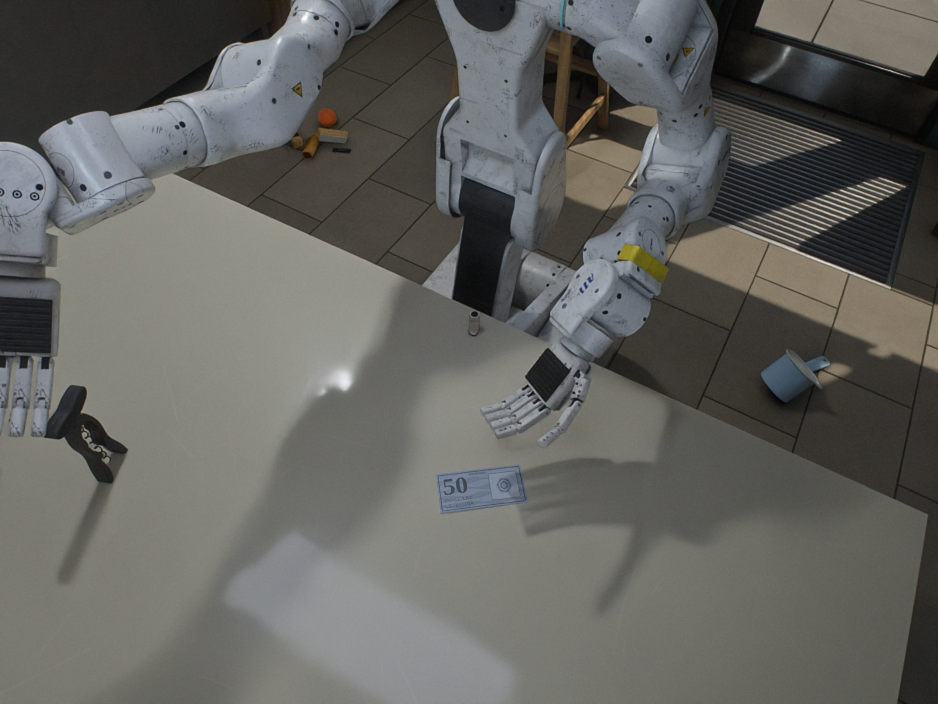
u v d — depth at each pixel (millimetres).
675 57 896
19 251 641
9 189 634
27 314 681
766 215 2572
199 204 1387
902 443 1981
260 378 1132
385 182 2631
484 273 1384
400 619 904
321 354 1165
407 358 1164
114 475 1019
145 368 1138
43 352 690
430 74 3098
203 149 785
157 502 995
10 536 957
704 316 2259
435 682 858
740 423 2010
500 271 1367
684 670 873
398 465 1042
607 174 2694
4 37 2108
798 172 2736
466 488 1020
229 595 917
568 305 921
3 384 678
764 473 1048
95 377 1125
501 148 1134
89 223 717
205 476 1022
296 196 2570
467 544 969
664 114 1018
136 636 881
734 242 2477
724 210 2584
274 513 990
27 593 910
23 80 2221
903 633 906
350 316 1217
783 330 2231
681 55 930
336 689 850
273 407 1099
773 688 862
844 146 2854
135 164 711
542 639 893
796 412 2038
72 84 2381
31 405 1089
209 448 1051
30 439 1052
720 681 866
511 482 1028
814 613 920
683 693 856
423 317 1220
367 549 961
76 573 928
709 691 858
